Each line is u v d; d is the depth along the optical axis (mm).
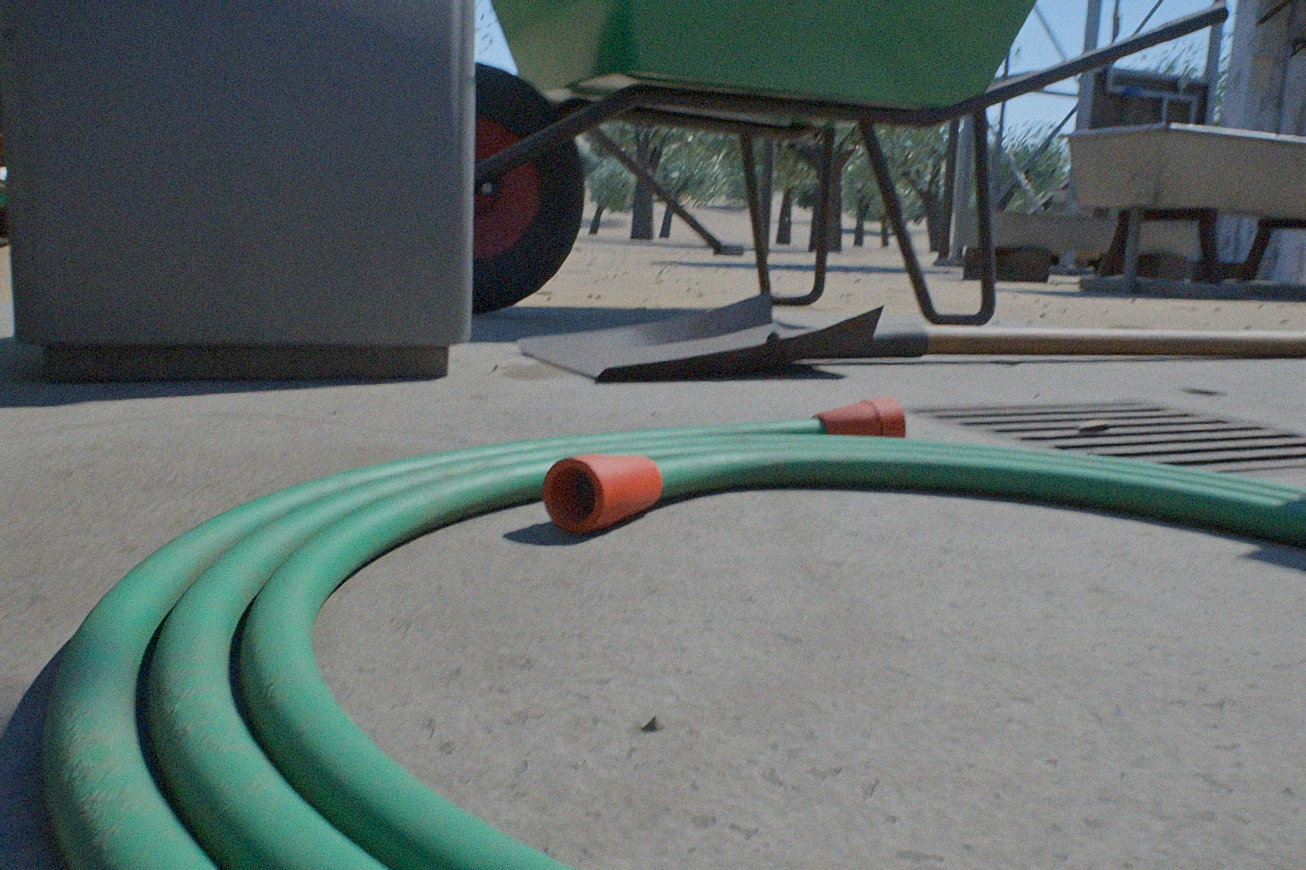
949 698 337
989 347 1324
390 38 907
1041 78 1876
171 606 361
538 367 1098
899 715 323
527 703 320
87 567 424
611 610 402
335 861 202
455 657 352
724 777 282
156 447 646
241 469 600
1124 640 395
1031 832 262
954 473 612
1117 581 465
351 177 913
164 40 841
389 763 242
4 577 409
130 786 227
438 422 769
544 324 1597
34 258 832
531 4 1777
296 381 932
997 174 6875
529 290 1748
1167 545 527
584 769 283
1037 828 263
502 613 394
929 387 1077
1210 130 3633
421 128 930
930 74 1786
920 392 1037
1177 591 455
